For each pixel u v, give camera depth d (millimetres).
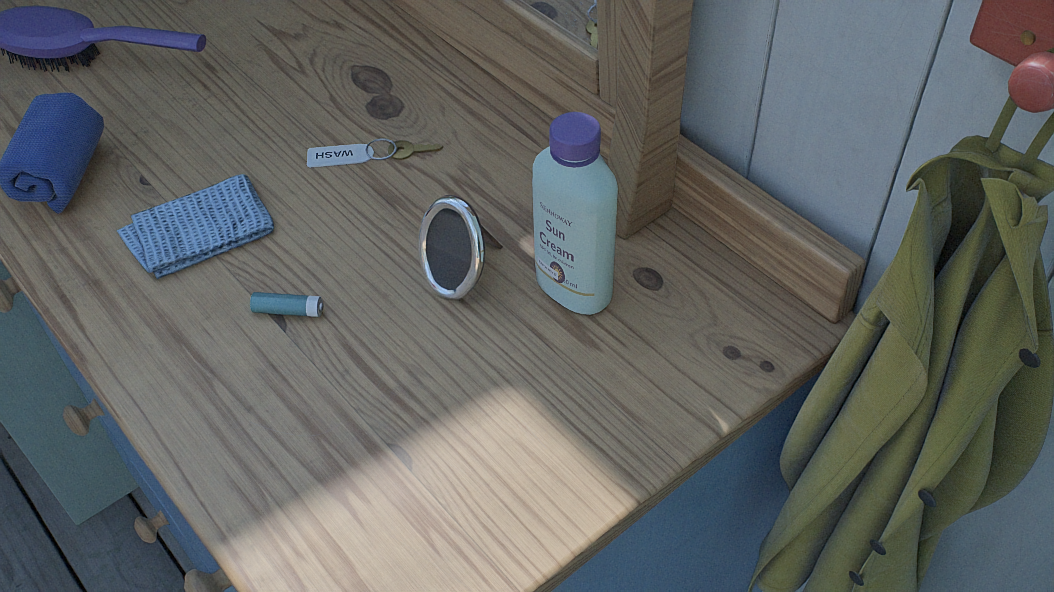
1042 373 586
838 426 633
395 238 794
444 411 691
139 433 686
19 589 1525
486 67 916
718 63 730
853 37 625
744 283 755
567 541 627
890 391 581
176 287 768
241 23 980
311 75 926
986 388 555
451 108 891
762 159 747
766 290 750
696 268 766
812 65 662
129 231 796
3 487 1637
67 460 1494
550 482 654
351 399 699
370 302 753
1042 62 431
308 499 651
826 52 648
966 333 538
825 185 710
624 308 743
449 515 641
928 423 587
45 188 798
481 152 854
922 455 590
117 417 697
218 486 659
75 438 1479
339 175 841
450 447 672
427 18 953
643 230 792
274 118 889
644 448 668
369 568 620
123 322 748
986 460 610
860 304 745
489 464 663
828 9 629
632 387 699
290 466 667
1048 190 471
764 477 833
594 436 675
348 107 896
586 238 677
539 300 750
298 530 637
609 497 646
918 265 499
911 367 561
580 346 722
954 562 817
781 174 739
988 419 586
